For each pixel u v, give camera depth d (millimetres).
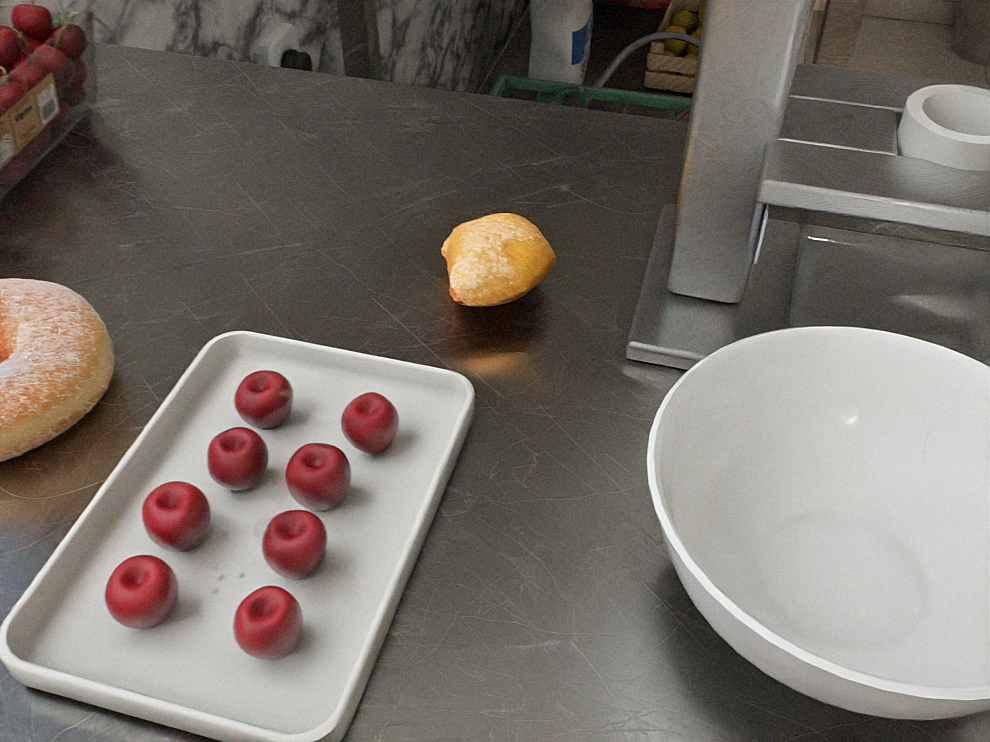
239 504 360
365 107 577
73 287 456
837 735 299
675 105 1817
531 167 530
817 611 318
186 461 375
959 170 356
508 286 421
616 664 316
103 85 597
